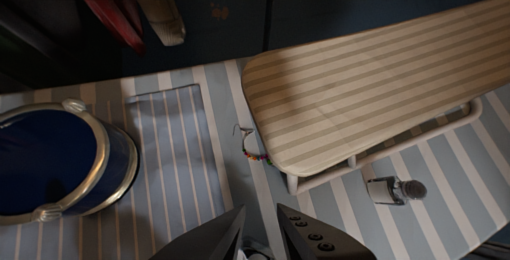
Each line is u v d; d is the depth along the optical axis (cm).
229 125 28.2
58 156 18.0
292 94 16.7
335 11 155.5
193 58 133.1
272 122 15.8
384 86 17.7
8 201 16.7
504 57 19.7
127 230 23.3
